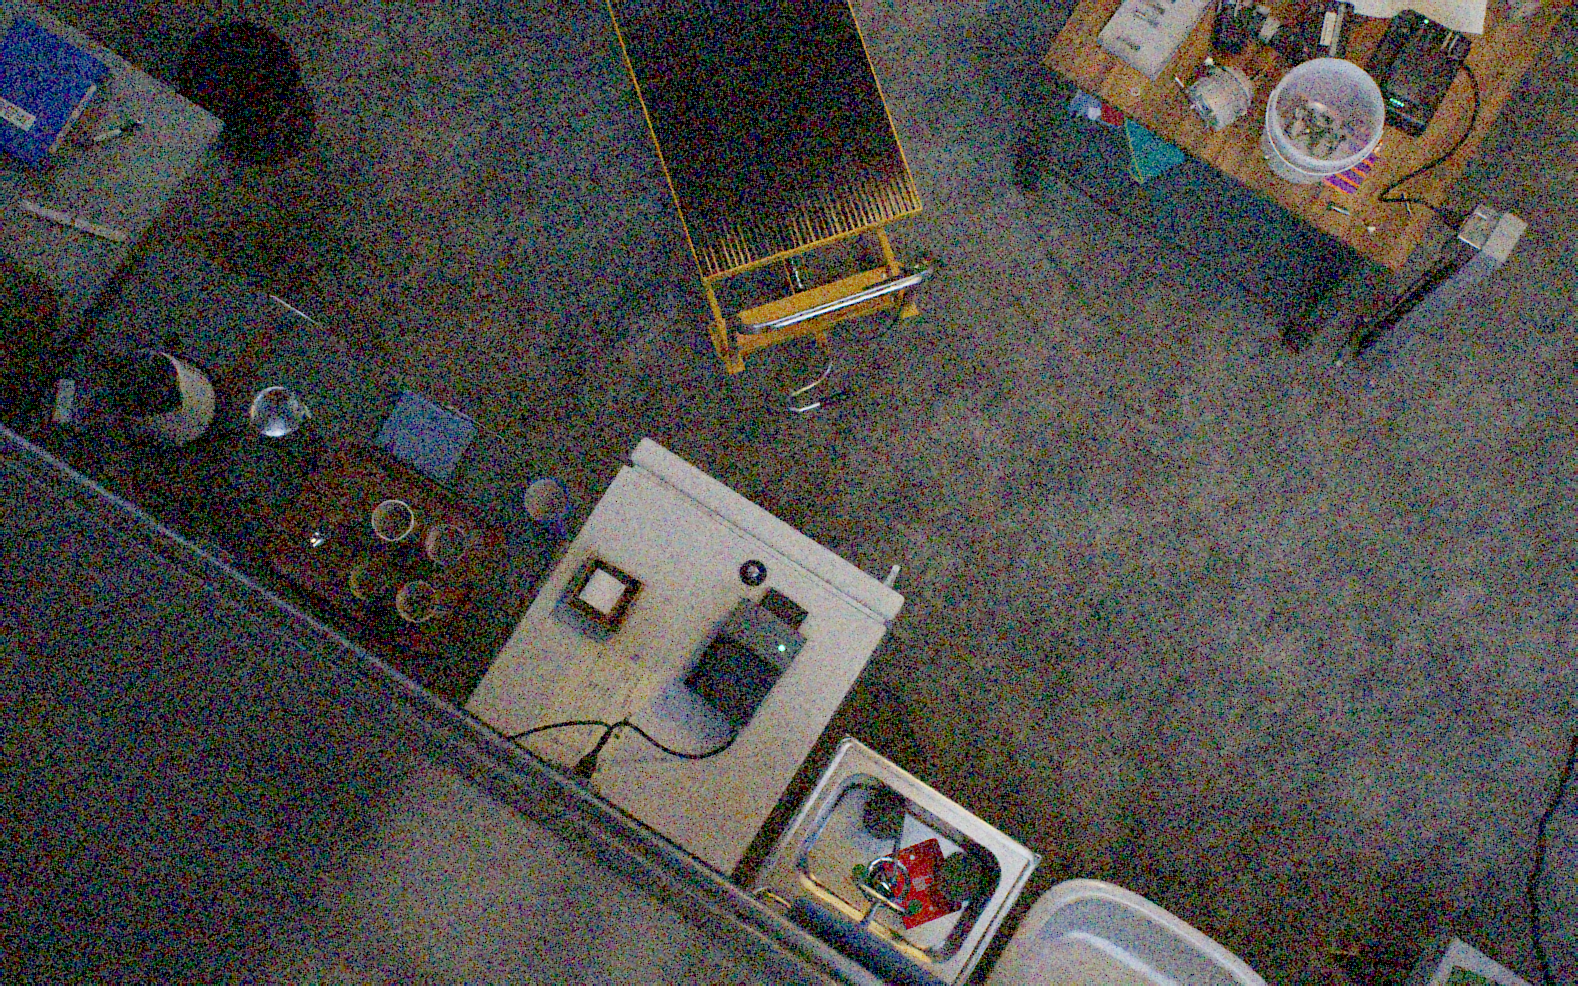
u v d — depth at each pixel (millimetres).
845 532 5233
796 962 2860
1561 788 5149
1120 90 4525
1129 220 5136
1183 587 5219
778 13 4745
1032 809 5145
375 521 4262
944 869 4325
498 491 4352
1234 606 5214
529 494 4292
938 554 5227
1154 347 5299
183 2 5402
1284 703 5183
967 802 5147
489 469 4357
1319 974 5098
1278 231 5105
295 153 5328
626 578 4326
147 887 792
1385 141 4513
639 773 4277
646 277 5316
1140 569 5224
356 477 4350
